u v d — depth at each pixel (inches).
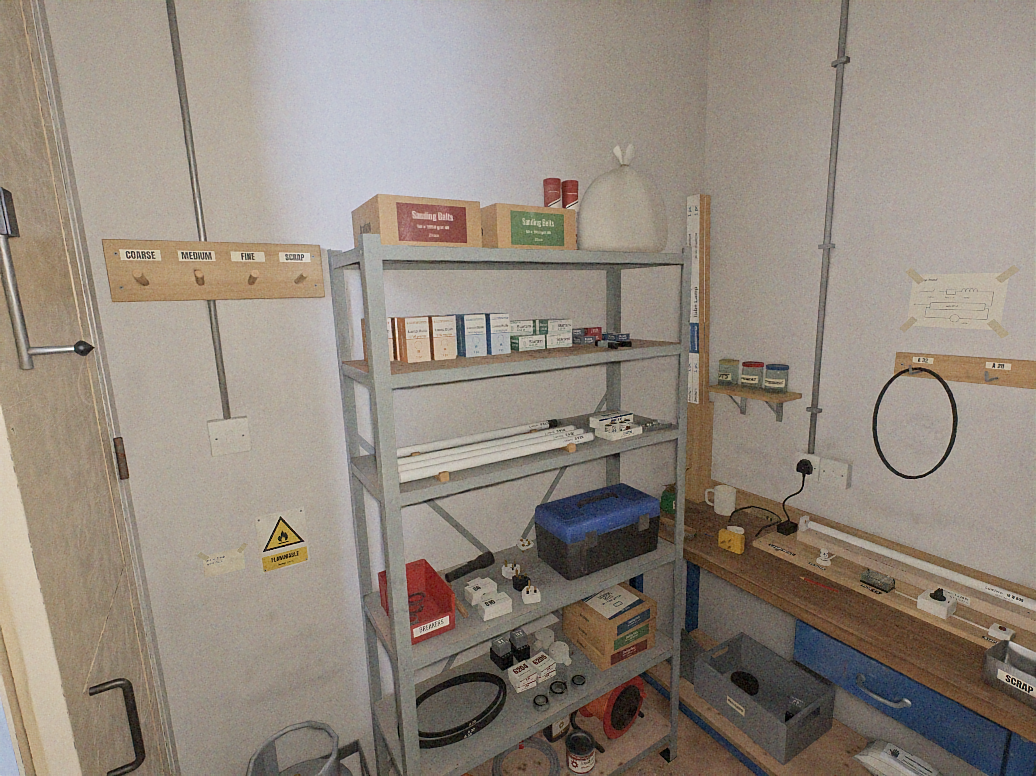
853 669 51.90
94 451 36.22
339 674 58.71
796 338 70.10
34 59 34.31
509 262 53.65
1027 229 49.38
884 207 59.35
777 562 63.76
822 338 66.68
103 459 38.54
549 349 58.71
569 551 58.55
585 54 64.92
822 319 66.17
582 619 67.52
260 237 48.46
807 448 70.63
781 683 73.48
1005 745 42.03
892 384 60.82
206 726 51.85
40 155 33.03
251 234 48.03
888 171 58.59
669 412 82.72
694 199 76.31
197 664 50.62
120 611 36.89
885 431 62.06
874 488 63.89
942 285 55.53
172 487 47.43
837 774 61.37
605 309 72.51
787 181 68.59
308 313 51.64
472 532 65.72
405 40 53.02
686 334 61.01
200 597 49.94
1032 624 48.46
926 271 56.65
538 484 70.39
